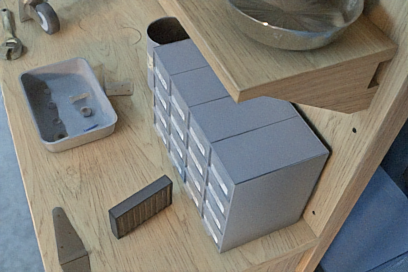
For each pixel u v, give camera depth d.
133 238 0.751
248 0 0.501
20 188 1.847
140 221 0.757
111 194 0.805
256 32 0.443
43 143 0.825
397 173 1.428
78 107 0.937
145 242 0.748
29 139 0.876
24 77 0.946
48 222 0.761
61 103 0.942
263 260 0.739
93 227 0.760
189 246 0.748
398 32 0.480
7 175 1.885
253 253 0.746
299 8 0.497
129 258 0.727
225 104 0.689
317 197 0.732
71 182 0.817
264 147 0.638
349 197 0.688
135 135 0.899
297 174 0.646
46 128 0.895
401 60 0.487
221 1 0.518
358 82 0.504
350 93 0.514
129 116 0.932
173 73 0.729
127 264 0.720
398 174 1.439
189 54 0.763
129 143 0.885
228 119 0.669
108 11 1.170
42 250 0.727
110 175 0.832
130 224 0.738
